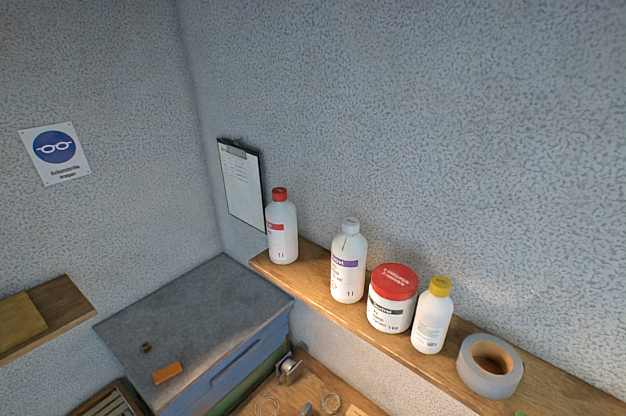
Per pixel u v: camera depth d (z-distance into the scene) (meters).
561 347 0.704
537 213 0.629
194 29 1.064
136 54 1.034
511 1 0.529
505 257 0.704
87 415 1.245
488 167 0.653
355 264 0.806
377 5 0.665
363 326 0.814
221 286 1.389
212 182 1.389
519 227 0.660
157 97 1.124
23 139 0.898
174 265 1.402
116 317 1.247
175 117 1.194
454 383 0.690
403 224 0.843
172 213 1.314
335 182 0.936
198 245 1.464
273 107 0.975
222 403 1.234
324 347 1.342
